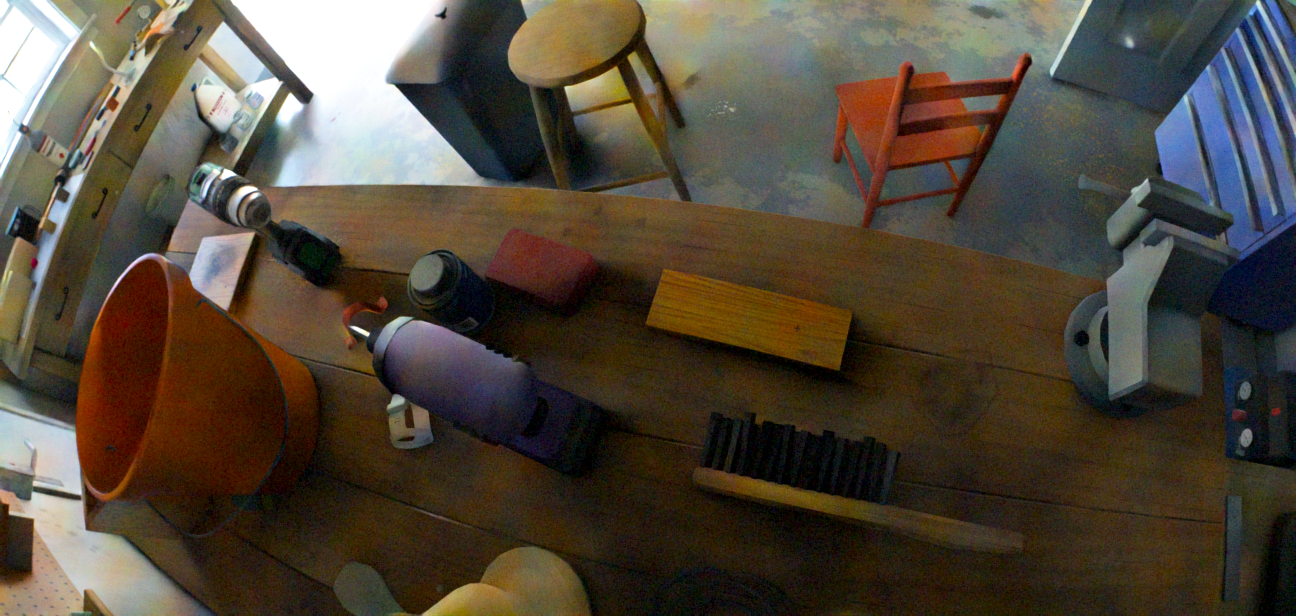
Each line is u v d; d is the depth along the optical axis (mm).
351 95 1866
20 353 679
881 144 1204
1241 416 1166
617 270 609
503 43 1276
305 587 525
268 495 534
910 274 600
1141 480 538
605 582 530
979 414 561
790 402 569
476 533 542
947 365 574
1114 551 521
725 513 544
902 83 993
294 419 518
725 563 533
